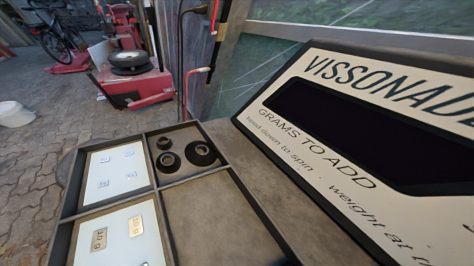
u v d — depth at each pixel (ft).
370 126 0.429
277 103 0.690
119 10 4.448
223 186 0.692
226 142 0.912
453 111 0.316
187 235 0.549
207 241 0.533
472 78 0.294
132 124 4.171
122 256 0.508
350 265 0.471
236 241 0.530
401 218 0.402
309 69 0.551
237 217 0.589
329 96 0.507
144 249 0.521
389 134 0.399
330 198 0.550
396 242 0.417
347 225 0.516
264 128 0.782
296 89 0.603
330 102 0.507
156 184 0.630
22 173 3.029
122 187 0.705
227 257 0.497
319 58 0.518
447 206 0.338
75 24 22.756
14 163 3.249
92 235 0.559
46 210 2.445
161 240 0.540
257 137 0.838
